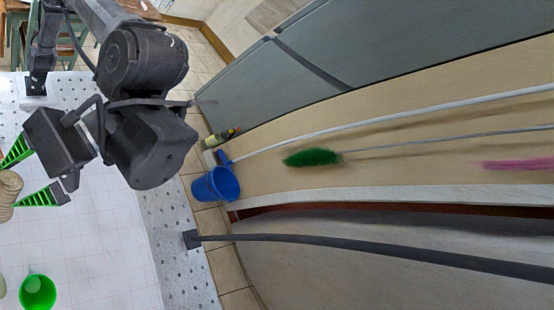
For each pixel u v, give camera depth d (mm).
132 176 170
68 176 239
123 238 546
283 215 1171
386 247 253
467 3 846
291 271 1010
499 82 724
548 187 700
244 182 1306
